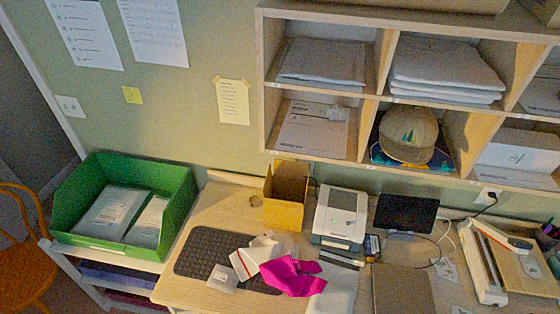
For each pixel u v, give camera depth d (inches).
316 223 45.94
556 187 32.66
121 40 43.04
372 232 51.14
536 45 24.22
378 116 40.35
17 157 87.38
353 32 35.95
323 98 42.83
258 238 49.33
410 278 43.88
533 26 23.62
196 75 44.64
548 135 33.94
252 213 53.23
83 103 53.05
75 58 46.67
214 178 58.09
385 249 48.90
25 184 91.07
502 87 26.64
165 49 42.63
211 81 44.85
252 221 52.02
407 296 41.99
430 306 41.11
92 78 48.81
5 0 42.22
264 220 50.09
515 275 43.85
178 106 49.37
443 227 52.30
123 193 60.94
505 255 46.13
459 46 32.91
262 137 34.64
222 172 56.95
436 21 23.78
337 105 38.96
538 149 32.22
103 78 48.37
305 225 51.75
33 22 43.78
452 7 24.46
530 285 42.83
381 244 49.15
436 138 35.12
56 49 46.26
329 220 45.93
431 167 33.62
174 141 55.24
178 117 51.02
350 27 35.63
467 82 26.87
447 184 49.75
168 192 63.34
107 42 43.68
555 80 31.53
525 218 51.61
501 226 52.02
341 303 41.49
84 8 40.76
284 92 43.38
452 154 36.16
